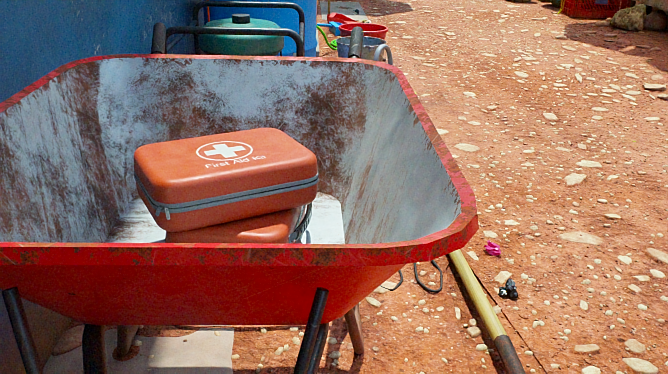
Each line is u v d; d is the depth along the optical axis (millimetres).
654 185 2179
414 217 731
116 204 1071
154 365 1241
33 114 912
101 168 1063
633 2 6139
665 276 1608
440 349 1318
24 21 1130
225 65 1172
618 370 1271
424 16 5699
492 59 4021
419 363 1271
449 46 4387
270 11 2588
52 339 1270
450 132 2638
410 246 522
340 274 604
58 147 949
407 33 4849
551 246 1747
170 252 509
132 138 1155
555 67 3858
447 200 653
